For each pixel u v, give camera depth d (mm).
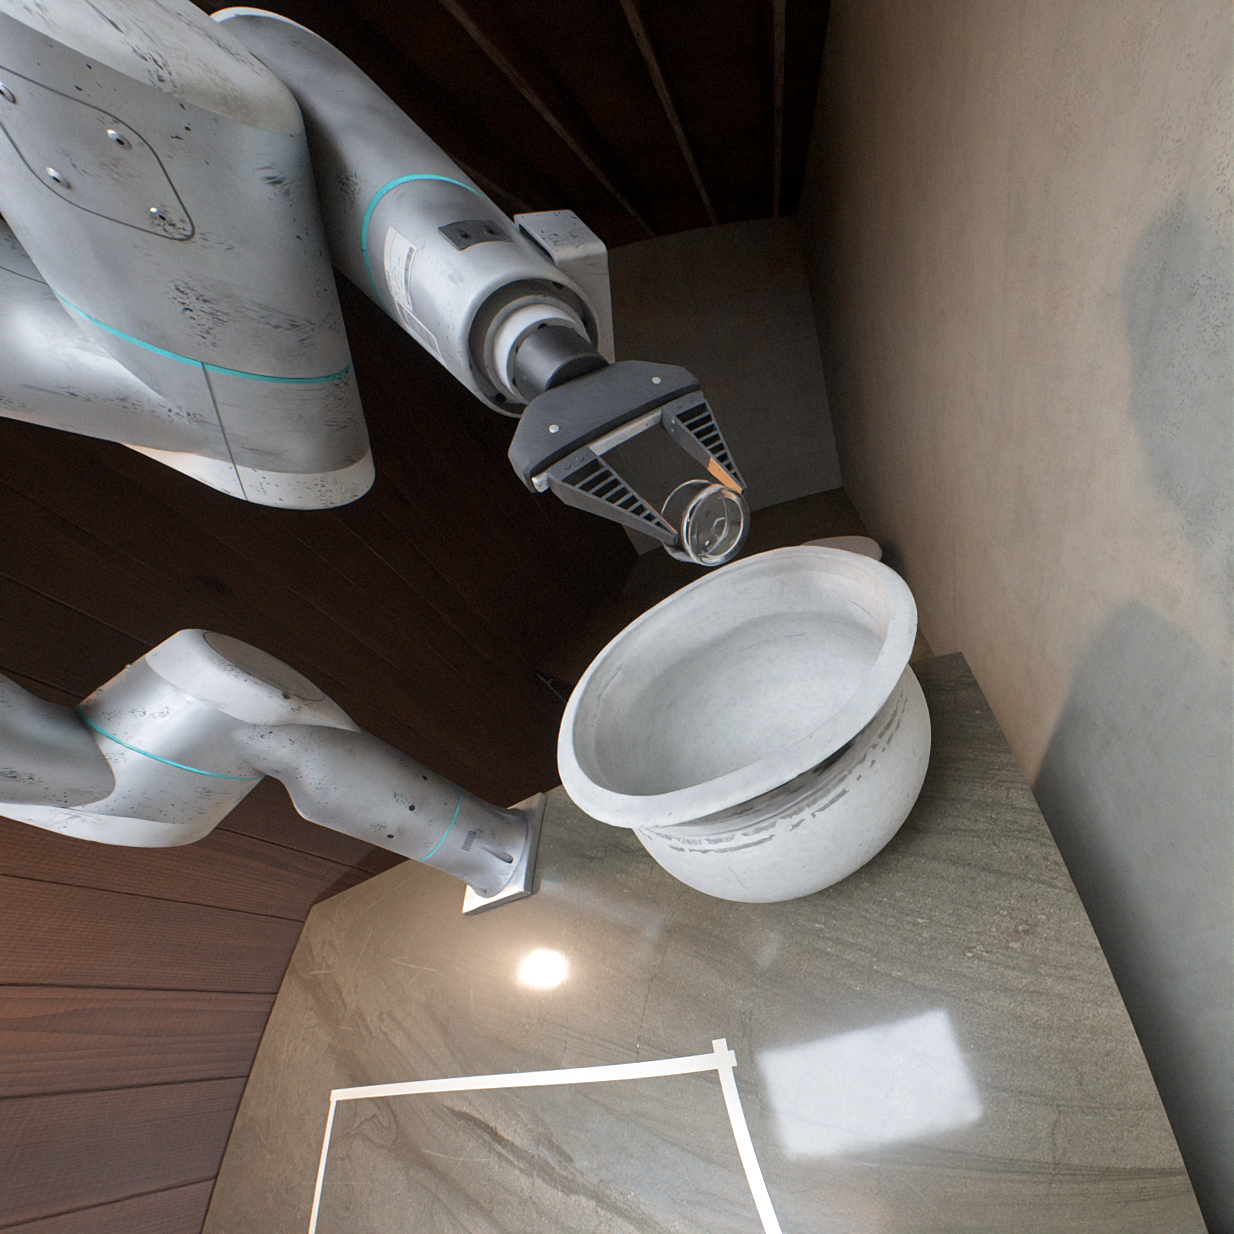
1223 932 527
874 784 282
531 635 1359
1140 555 445
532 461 111
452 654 877
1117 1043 346
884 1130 310
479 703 1016
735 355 1679
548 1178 236
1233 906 494
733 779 193
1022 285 323
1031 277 302
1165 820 607
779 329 1632
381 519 538
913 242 443
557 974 355
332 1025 253
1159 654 493
